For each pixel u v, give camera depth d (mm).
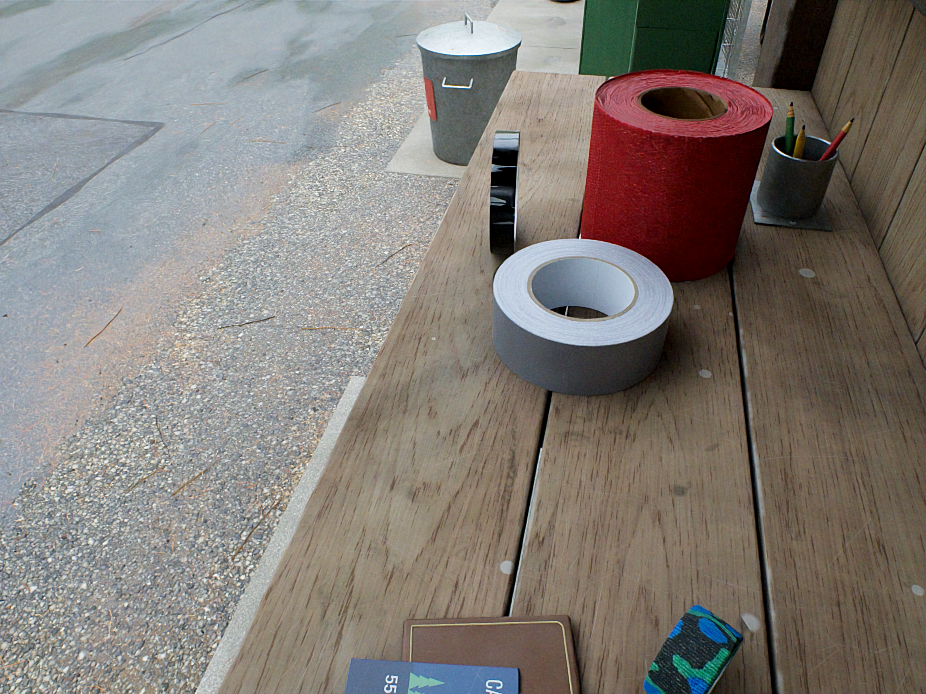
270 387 1822
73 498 1559
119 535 1482
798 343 532
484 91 2530
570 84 949
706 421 473
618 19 3152
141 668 1262
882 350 524
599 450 456
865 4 744
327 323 2021
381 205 2536
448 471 445
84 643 1299
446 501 427
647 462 447
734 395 491
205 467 1622
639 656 351
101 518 1516
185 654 1281
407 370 518
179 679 1246
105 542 1469
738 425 469
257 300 2113
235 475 1601
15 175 2800
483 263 622
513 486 435
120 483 1589
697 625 312
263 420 1733
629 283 519
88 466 1629
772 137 812
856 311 561
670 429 468
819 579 381
